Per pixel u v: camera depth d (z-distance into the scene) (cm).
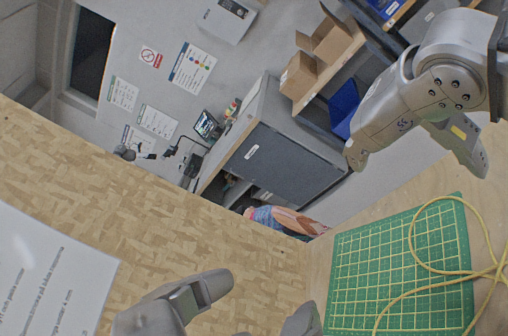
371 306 42.5
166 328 10.0
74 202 42.9
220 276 19.9
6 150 39.1
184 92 237.8
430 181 43.9
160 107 252.3
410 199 46.3
